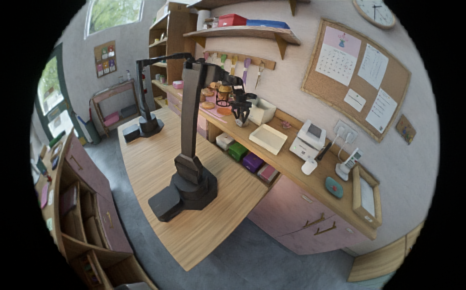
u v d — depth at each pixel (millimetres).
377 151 383
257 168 774
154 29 1029
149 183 425
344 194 391
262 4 440
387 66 165
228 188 487
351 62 330
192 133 295
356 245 559
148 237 723
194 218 369
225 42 797
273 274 641
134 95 1563
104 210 510
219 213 401
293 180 456
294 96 676
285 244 778
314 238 511
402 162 223
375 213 275
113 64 1033
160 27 1005
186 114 276
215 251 793
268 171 757
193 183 392
